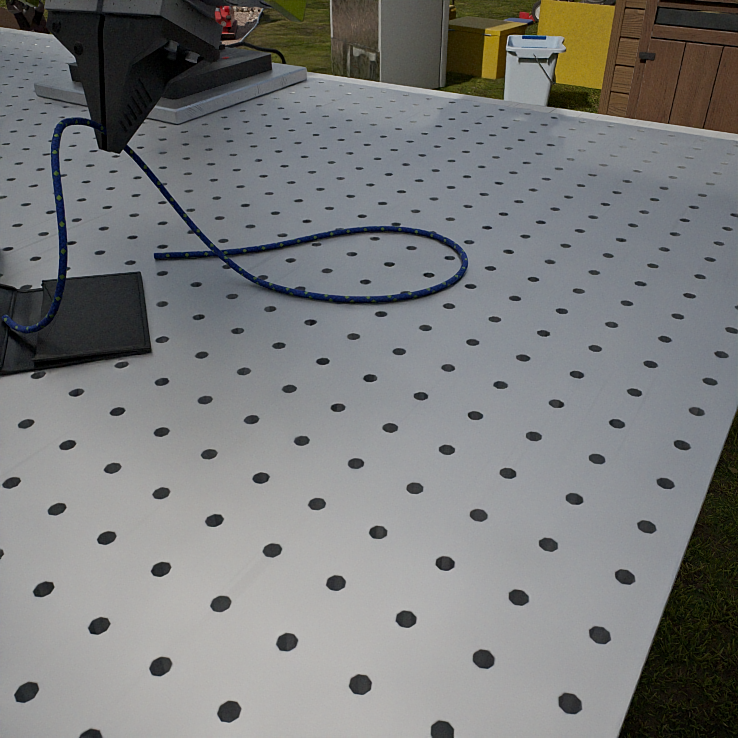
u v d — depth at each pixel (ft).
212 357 1.106
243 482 0.881
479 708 0.643
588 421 0.973
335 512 0.839
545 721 0.633
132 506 0.849
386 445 0.935
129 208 1.591
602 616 0.721
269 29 18.777
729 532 4.543
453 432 0.956
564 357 1.100
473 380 1.052
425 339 1.144
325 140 1.978
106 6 1.121
